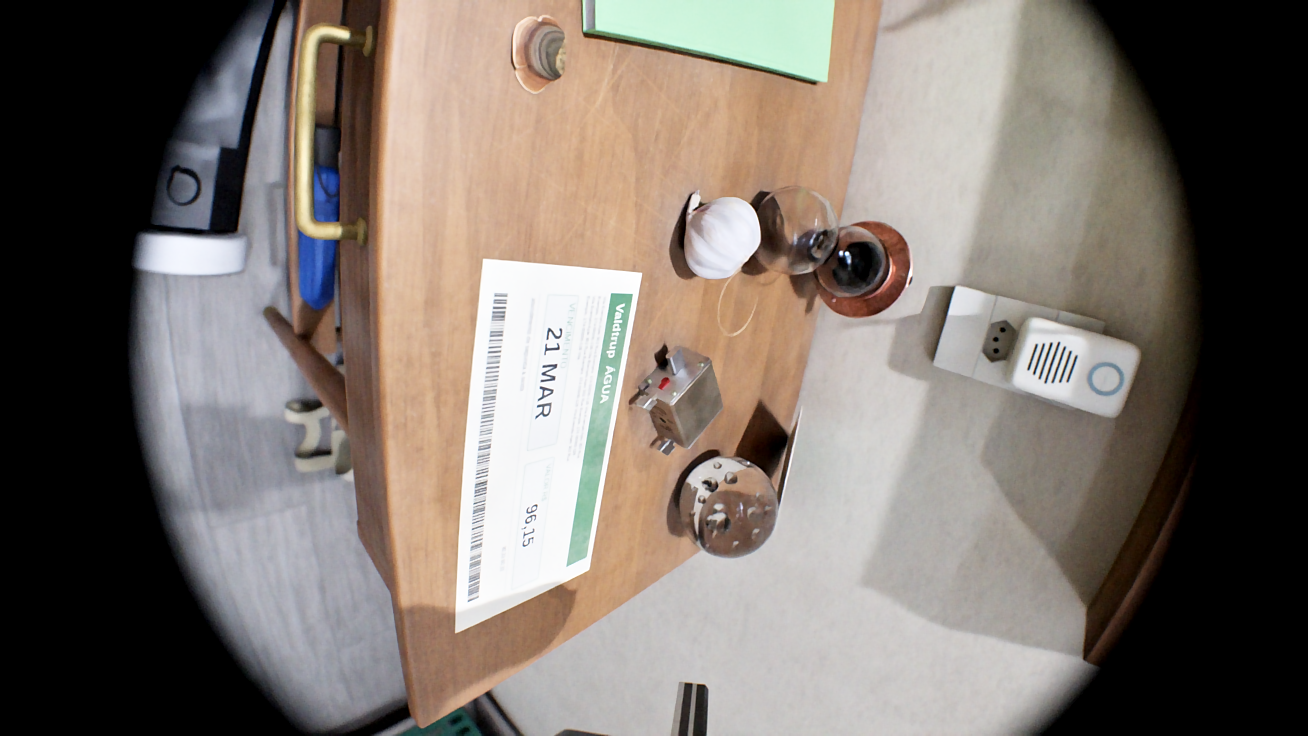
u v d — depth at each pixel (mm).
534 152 206
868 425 476
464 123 180
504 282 213
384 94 156
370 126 228
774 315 420
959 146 391
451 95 172
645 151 254
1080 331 321
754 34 275
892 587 473
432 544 224
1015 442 387
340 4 535
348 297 282
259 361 763
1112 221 323
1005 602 399
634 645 777
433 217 182
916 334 436
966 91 380
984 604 412
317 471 889
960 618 428
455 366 208
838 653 522
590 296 254
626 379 297
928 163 410
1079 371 319
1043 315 357
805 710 560
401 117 162
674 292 307
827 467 511
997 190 376
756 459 483
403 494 205
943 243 411
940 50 389
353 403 302
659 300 298
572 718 963
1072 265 346
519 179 205
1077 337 319
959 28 375
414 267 182
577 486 290
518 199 207
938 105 397
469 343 210
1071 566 361
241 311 722
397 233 174
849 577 505
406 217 174
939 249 414
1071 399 325
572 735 161
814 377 510
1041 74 340
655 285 291
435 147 174
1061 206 346
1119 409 304
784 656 574
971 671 422
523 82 191
